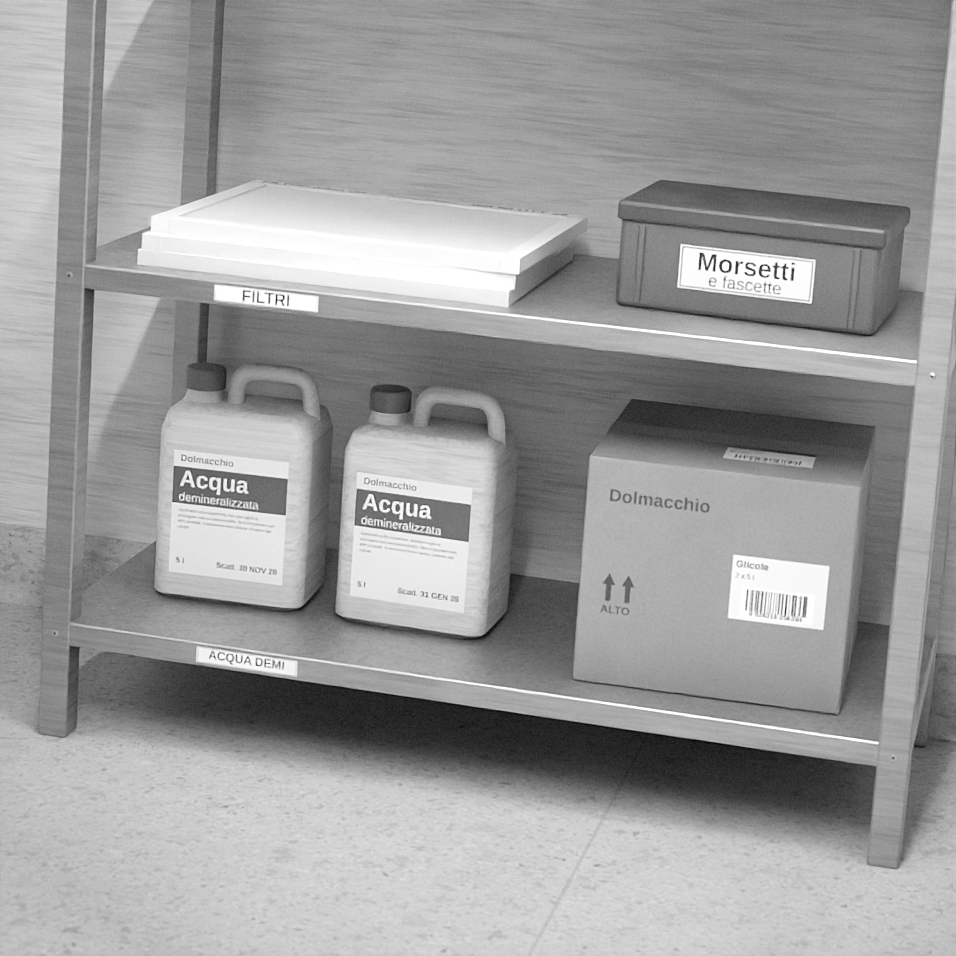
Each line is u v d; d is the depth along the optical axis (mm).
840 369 2636
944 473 3018
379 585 2930
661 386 3146
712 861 2689
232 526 2959
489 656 2870
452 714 3071
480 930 2481
